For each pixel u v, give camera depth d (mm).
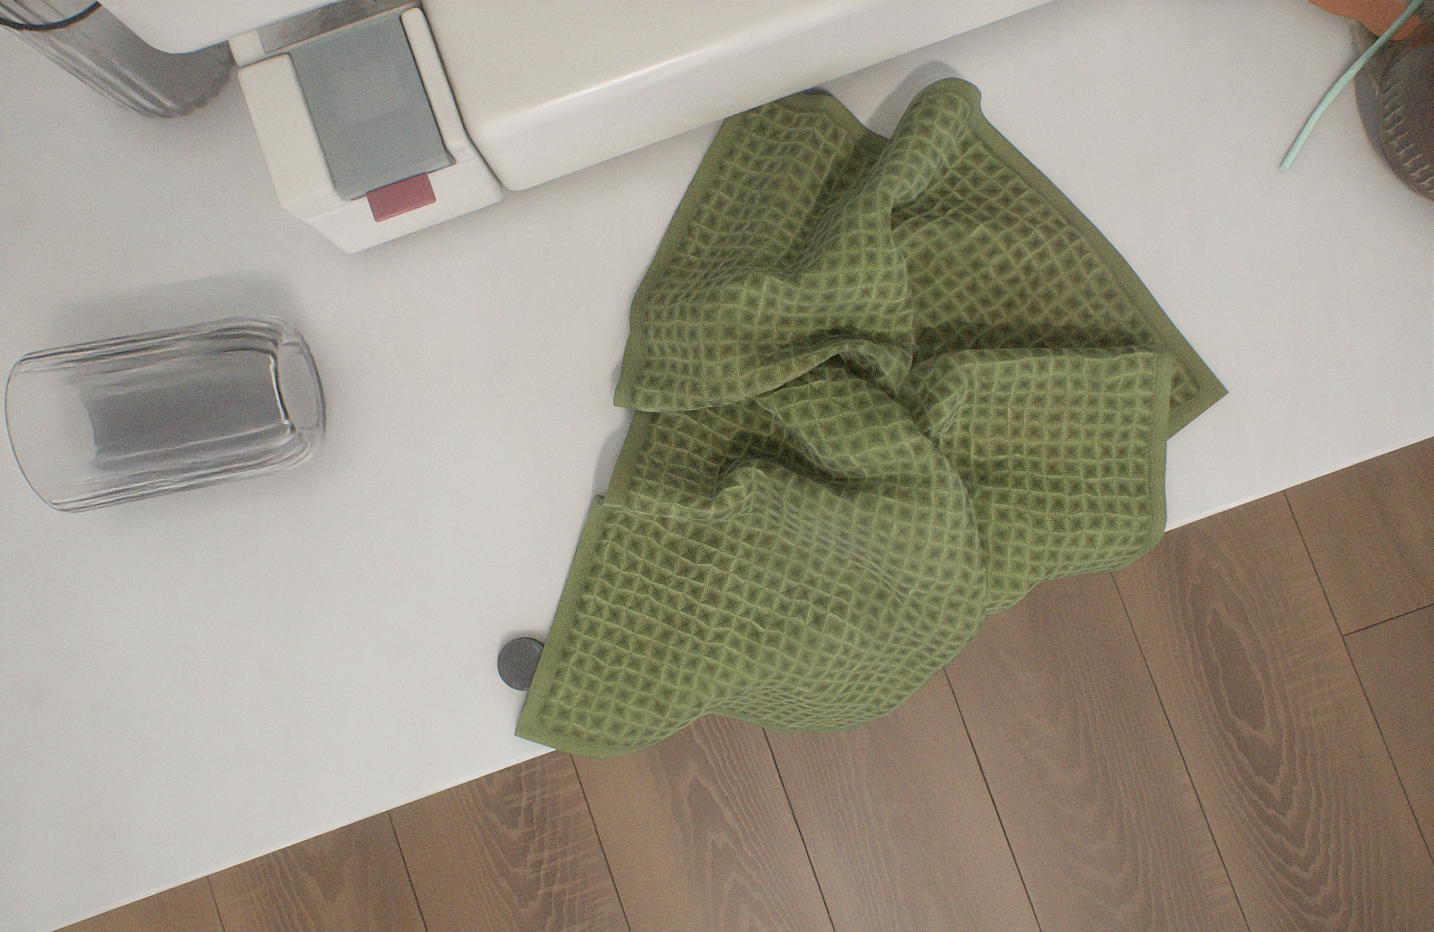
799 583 520
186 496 532
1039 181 532
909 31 505
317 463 532
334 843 1249
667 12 464
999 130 537
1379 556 1247
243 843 520
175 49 376
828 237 496
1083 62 538
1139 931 1223
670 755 1248
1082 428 511
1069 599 1251
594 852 1242
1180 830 1230
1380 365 524
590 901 1238
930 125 500
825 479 508
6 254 543
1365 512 1251
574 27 464
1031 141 536
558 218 538
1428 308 526
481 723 521
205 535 531
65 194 544
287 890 1247
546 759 1251
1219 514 1255
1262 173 532
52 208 544
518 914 1239
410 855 1246
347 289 538
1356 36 533
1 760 525
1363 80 534
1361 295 527
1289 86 535
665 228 537
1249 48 537
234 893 1248
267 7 370
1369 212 530
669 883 1238
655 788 1246
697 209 534
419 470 531
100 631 528
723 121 537
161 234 542
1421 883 1221
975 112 529
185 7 356
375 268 538
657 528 524
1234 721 1238
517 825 1246
